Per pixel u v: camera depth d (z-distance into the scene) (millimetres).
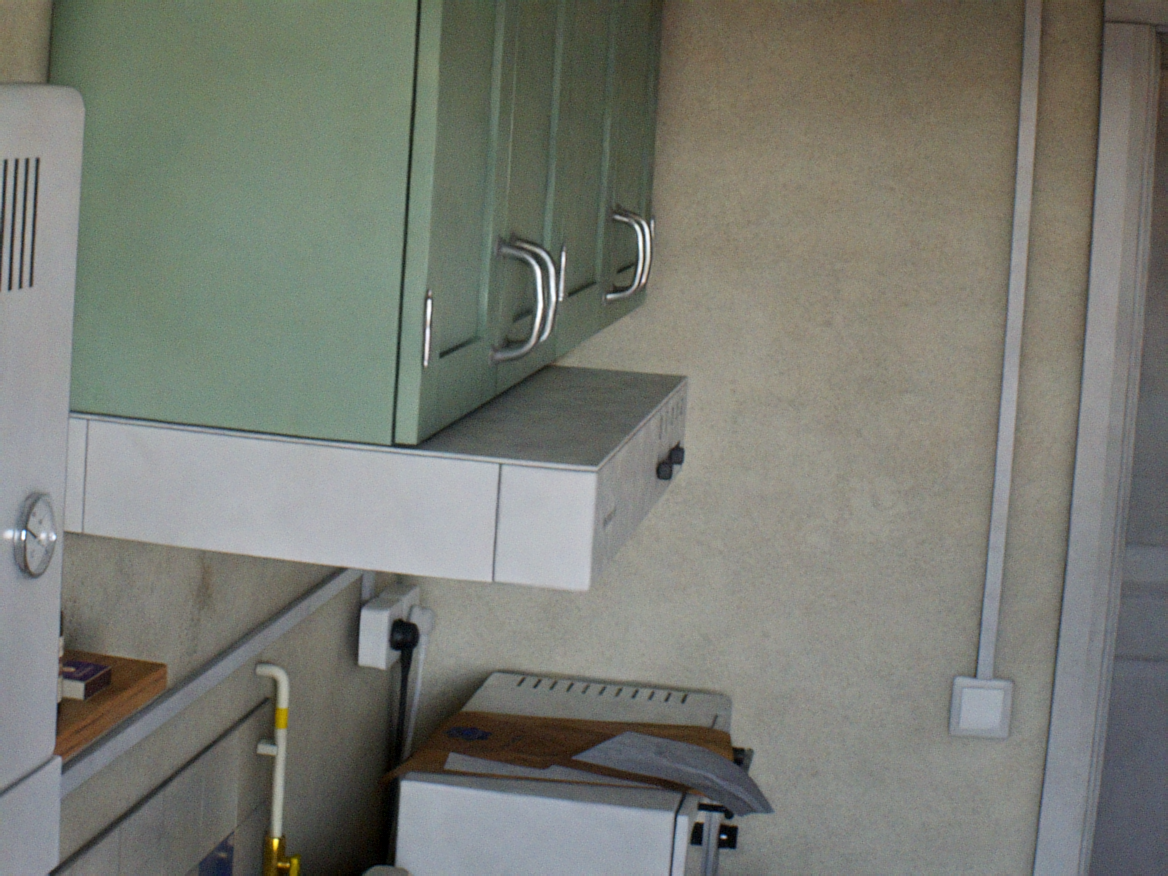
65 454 1235
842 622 2864
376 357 1678
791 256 2907
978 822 2805
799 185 2910
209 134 1718
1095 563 2775
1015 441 2825
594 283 2502
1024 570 2812
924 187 2871
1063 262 2823
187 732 2152
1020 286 2823
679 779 2454
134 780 2006
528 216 2111
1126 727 4551
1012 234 2832
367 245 1684
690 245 2940
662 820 2345
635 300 2828
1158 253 4596
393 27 1688
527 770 2470
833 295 2892
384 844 2703
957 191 2861
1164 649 4539
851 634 2861
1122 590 4578
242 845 2322
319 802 2655
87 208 1738
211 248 1713
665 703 2796
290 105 1704
